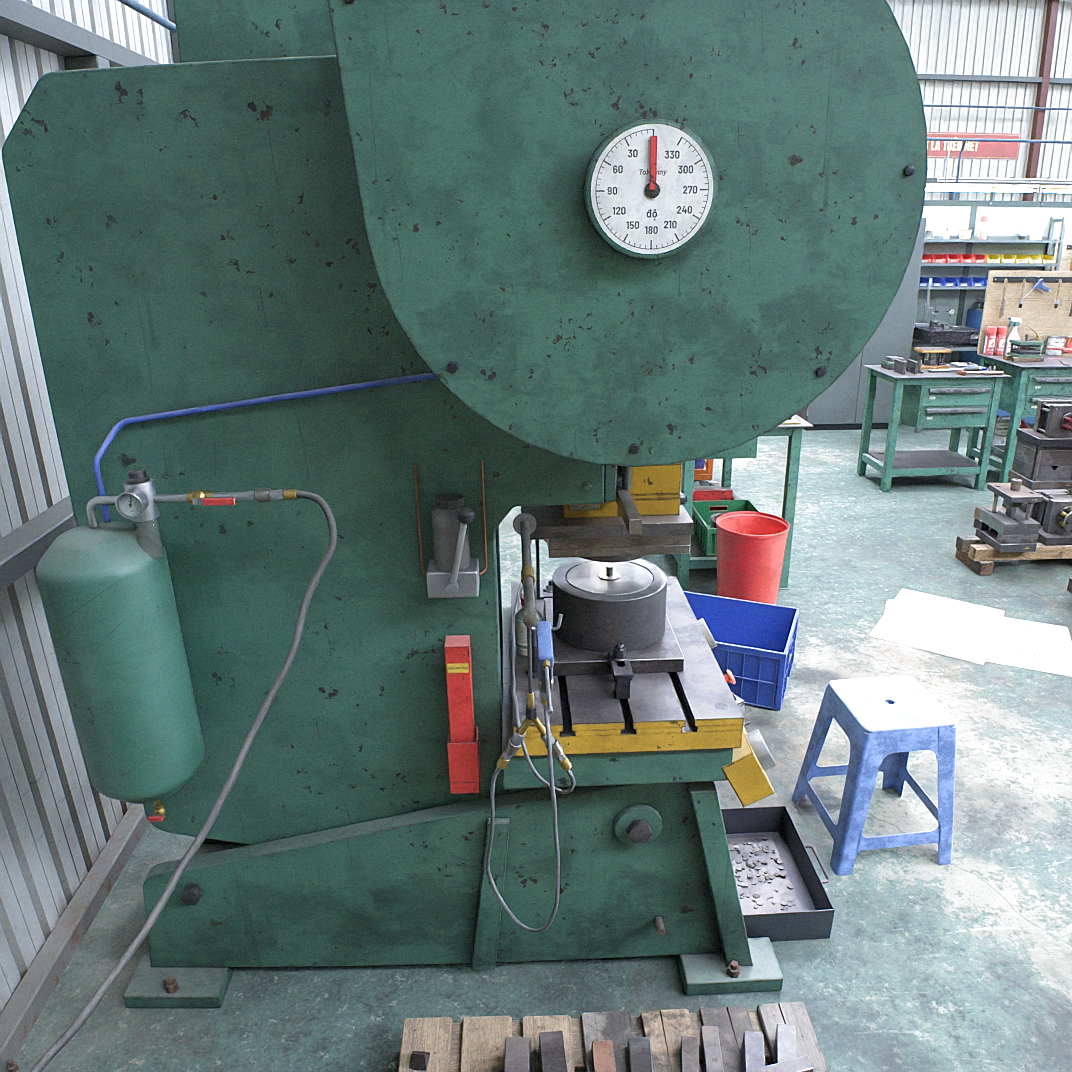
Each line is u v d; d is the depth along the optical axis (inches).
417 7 44.99
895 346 274.20
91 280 57.48
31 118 53.57
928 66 394.04
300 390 60.69
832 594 159.82
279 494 57.90
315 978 79.33
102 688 58.48
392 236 49.36
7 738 76.78
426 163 47.94
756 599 146.80
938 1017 73.01
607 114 47.21
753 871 91.17
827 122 47.56
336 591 66.51
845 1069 68.76
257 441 61.97
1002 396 220.86
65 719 87.32
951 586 161.77
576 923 77.16
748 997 76.16
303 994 77.57
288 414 61.30
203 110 53.79
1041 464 177.39
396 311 50.94
